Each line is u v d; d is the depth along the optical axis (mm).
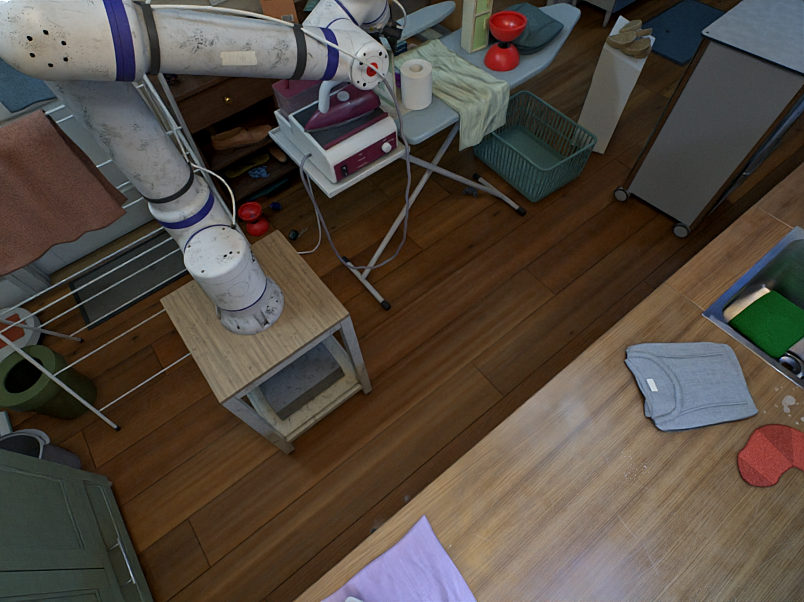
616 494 829
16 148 992
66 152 1062
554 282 2122
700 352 950
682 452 859
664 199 2145
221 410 1897
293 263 1399
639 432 884
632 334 993
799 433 858
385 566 790
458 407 1838
